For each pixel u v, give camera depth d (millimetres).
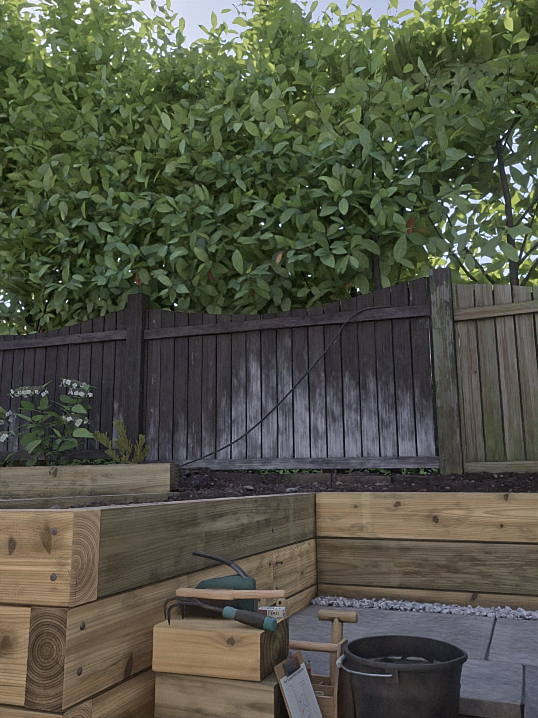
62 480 3849
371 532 2893
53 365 4774
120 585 1559
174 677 1501
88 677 1427
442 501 2806
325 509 2986
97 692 1452
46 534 1433
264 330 4197
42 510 1482
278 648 1544
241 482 3830
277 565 2513
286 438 4018
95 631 1460
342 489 3416
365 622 2471
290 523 2683
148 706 1634
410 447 3734
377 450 3800
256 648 1440
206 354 4324
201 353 4340
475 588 2702
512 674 1821
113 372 4572
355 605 2747
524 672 1857
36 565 1429
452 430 3617
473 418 3636
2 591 1450
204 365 4315
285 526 2626
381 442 3800
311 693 1532
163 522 1760
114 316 4650
